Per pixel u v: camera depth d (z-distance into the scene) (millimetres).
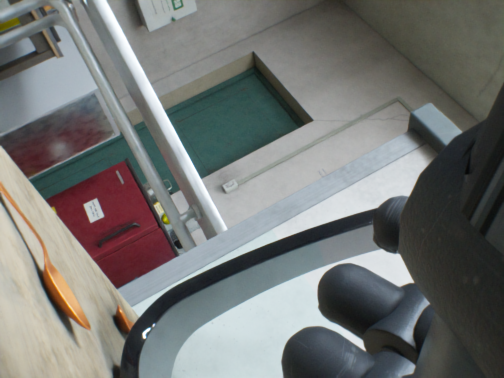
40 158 2401
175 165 1179
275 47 4137
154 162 3887
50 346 213
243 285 342
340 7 4300
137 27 3686
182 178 1176
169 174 3808
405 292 125
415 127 625
